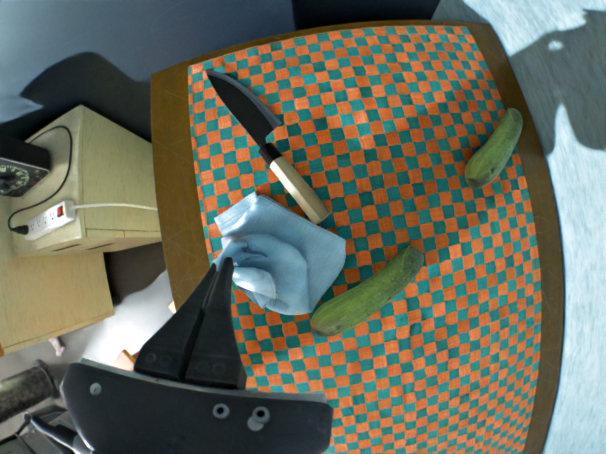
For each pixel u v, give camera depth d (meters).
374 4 0.503
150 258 1.153
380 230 0.357
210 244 0.374
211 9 0.450
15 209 0.576
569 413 0.271
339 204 0.363
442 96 0.357
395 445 0.340
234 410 0.082
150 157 0.943
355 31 0.371
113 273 1.168
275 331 0.362
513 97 0.348
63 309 0.763
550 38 0.240
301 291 0.334
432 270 0.350
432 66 0.359
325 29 0.376
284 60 0.376
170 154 0.385
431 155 0.355
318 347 0.356
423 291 0.349
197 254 0.376
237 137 0.377
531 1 0.237
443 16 0.497
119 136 0.752
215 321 0.122
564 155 0.299
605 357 0.217
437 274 0.349
